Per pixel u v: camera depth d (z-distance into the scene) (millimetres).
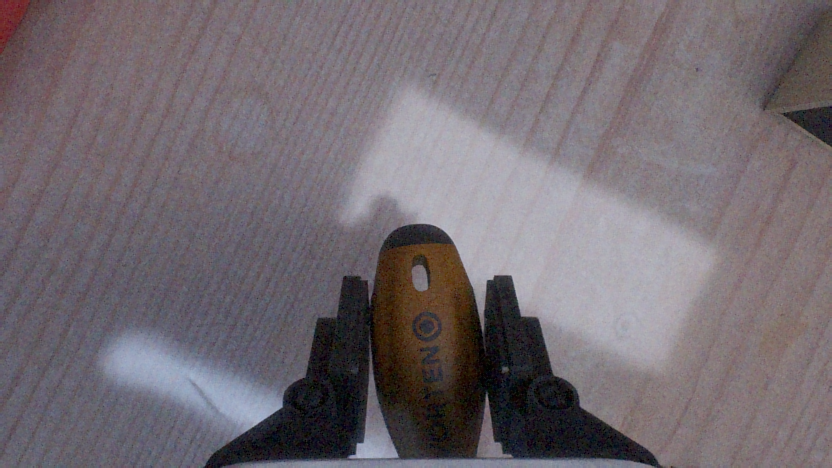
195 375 333
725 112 347
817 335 364
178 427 335
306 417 137
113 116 318
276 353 336
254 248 330
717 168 349
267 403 338
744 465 367
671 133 345
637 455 133
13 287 321
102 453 333
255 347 335
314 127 328
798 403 366
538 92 337
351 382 151
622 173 345
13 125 314
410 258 177
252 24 320
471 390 173
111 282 325
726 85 346
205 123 323
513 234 342
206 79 321
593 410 355
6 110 313
